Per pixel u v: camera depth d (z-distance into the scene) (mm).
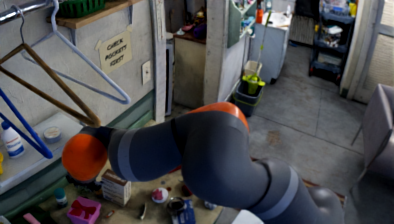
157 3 1206
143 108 1395
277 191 344
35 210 1017
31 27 863
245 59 2741
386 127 783
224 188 353
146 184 1053
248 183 348
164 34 1311
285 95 2342
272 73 2554
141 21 1198
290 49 3131
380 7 1251
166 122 556
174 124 530
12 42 836
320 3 2279
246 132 407
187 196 928
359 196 940
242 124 414
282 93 2391
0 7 783
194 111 523
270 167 375
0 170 765
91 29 1020
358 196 947
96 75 1099
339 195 1067
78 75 1038
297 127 1880
